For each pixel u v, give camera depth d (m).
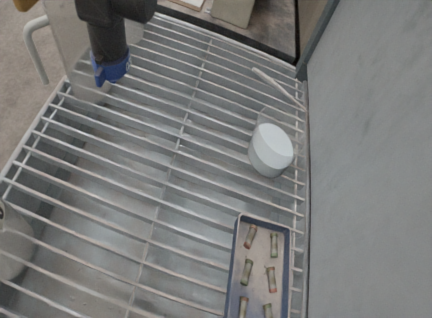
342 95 0.381
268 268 0.374
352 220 0.287
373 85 0.301
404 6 0.264
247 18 0.709
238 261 0.383
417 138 0.212
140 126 0.469
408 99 0.233
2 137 1.164
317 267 0.339
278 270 0.389
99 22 0.168
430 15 0.221
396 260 0.205
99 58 0.190
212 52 0.620
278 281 0.381
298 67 0.622
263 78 0.583
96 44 0.185
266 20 0.797
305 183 0.484
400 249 0.204
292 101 0.595
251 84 0.592
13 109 1.247
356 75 0.349
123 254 0.354
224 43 0.625
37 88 1.340
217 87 0.548
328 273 0.309
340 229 0.307
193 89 0.530
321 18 0.520
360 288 0.243
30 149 0.391
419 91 0.220
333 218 0.331
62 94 0.453
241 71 0.607
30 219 0.457
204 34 0.622
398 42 0.265
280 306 0.363
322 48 0.509
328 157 0.386
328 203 0.354
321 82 0.479
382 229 0.233
